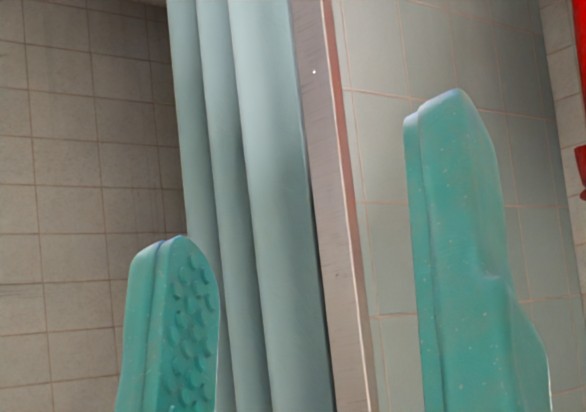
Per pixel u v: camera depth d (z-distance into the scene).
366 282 2.053
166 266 0.186
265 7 2.255
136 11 3.066
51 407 2.632
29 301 2.638
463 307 0.142
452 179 0.156
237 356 2.216
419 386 2.119
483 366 0.136
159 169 3.030
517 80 2.619
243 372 2.212
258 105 2.197
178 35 2.415
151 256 0.189
